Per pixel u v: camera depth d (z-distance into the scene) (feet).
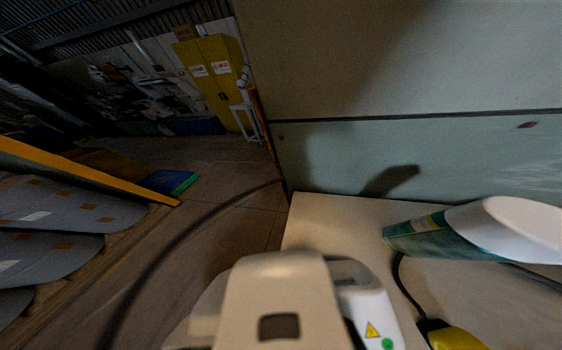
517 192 0.687
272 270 0.230
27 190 1.919
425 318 0.489
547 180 0.579
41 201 2.011
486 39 0.271
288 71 0.381
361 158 0.659
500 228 0.294
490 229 0.310
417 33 0.280
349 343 0.171
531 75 0.306
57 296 2.173
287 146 0.674
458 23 0.260
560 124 0.383
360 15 0.272
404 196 0.938
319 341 0.172
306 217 0.895
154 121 9.494
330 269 0.471
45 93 8.570
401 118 0.449
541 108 0.357
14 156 1.870
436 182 0.729
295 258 0.247
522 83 0.320
